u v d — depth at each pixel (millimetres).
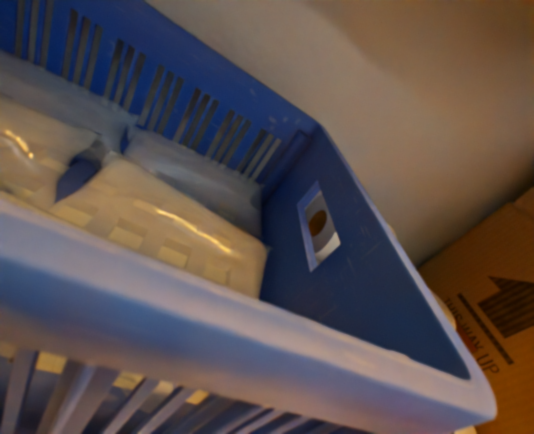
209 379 57
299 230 233
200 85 287
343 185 203
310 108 344
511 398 290
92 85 286
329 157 246
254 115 305
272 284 232
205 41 301
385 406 67
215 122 310
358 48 305
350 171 209
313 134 312
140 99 294
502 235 367
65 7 248
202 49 267
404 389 62
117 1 246
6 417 87
